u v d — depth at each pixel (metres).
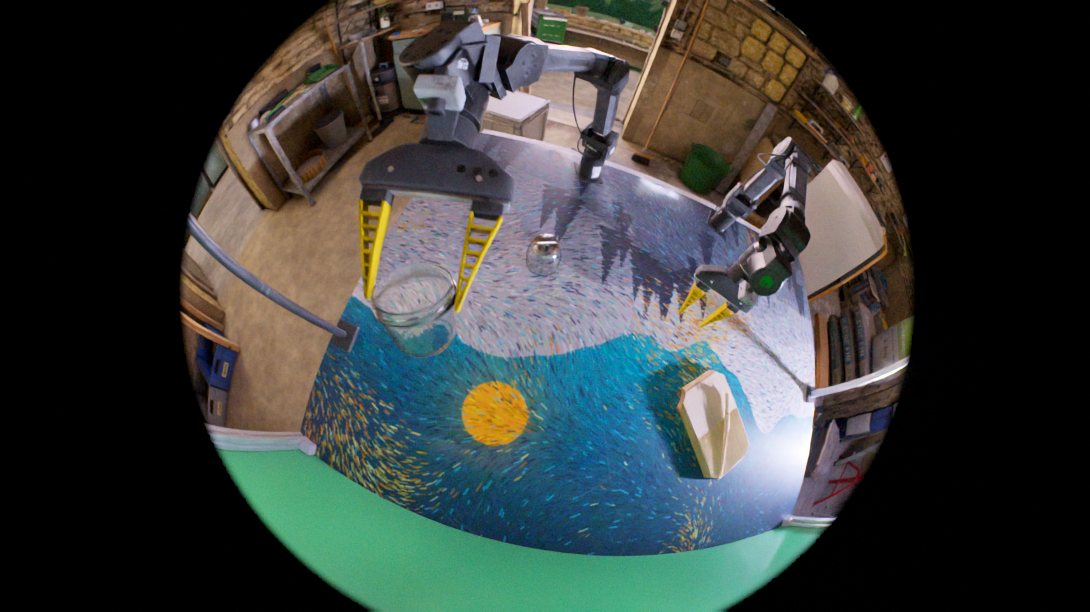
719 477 0.445
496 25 1.278
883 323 1.356
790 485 0.441
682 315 0.621
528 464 0.446
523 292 0.589
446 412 0.465
